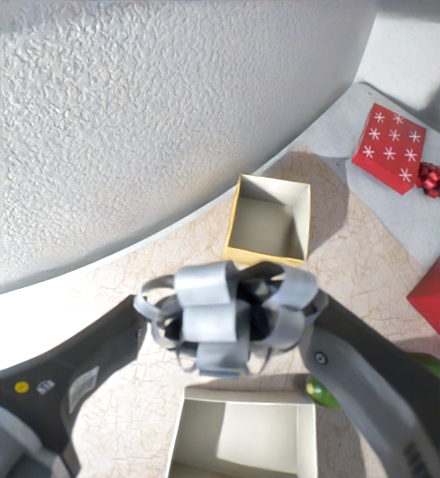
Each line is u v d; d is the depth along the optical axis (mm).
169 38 185
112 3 157
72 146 234
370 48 285
